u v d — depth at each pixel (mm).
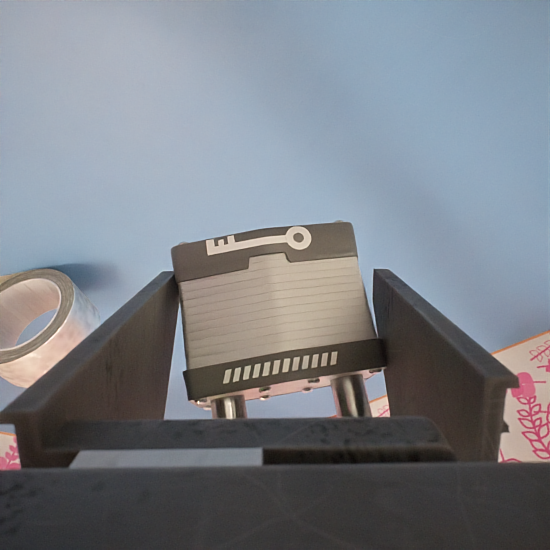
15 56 283
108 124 326
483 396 62
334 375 115
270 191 394
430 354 84
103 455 54
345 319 119
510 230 472
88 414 68
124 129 331
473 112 353
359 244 463
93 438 57
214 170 369
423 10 288
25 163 344
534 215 458
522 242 491
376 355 116
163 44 287
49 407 57
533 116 362
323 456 55
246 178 379
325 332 116
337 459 55
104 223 402
